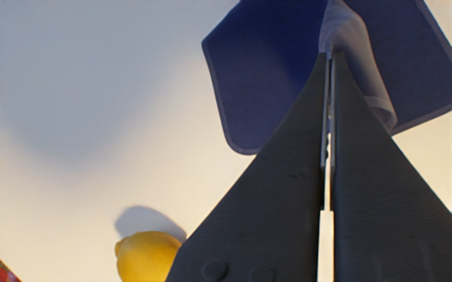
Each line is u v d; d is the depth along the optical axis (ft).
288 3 0.890
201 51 1.002
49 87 1.182
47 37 1.200
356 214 0.245
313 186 0.278
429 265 0.204
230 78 0.963
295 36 0.905
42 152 1.172
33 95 1.203
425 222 0.231
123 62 1.089
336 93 0.413
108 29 1.116
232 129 0.951
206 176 0.971
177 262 0.232
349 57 0.557
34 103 1.199
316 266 0.226
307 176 0.288
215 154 0.967
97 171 1.093
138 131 1.054
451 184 0.777
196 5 1.018
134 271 0.845
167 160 1.015
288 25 0.908
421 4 0.818
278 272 0.213
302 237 0.234
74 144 1.130
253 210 0.261
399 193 0.257
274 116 0.915
